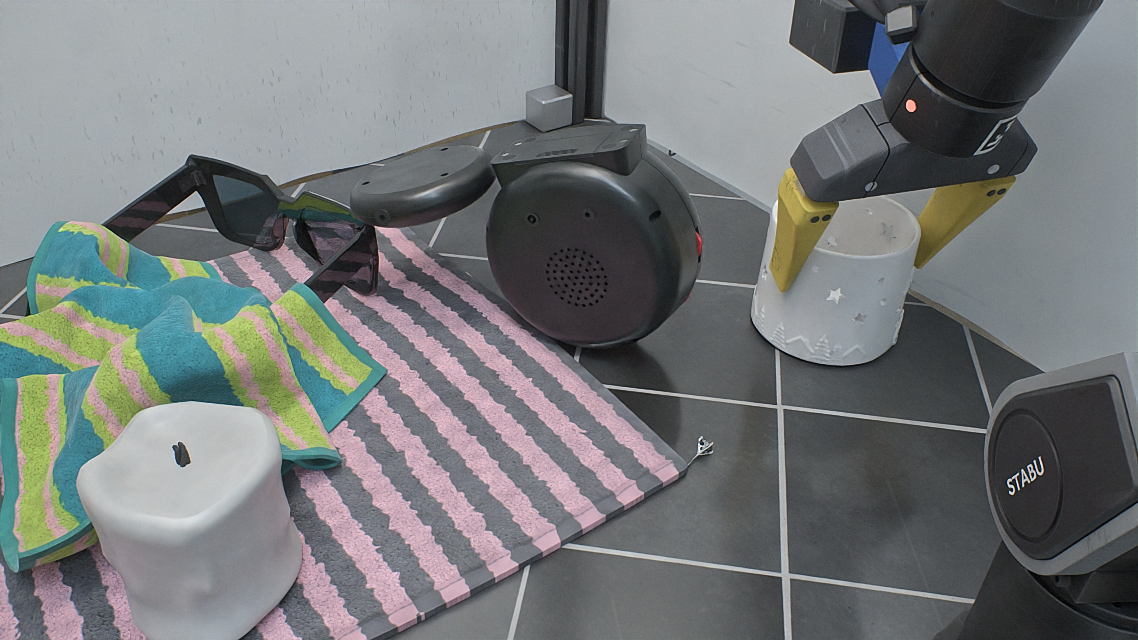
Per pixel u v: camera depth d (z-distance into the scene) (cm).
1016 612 32.8
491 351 53.4
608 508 44.2
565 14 74.7
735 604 40.5
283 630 38.4
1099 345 50.8
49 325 45.0
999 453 31.5
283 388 45.8
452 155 53.1
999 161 45.4
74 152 59.6
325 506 43.8
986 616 34.6
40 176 58.7
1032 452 29.5
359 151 71.3
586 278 50.0
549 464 46.4
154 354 41.4
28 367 44.0
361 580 40.5
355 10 65.5
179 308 44.6
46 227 60.3
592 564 42.1
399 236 63.0
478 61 74.3
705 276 60.9
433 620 39.5
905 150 42.5
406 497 44.4
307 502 44.0
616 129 49.7
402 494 44.5
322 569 40.9
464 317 55.9
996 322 56.1
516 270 51.5
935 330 56.8
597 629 39.4
